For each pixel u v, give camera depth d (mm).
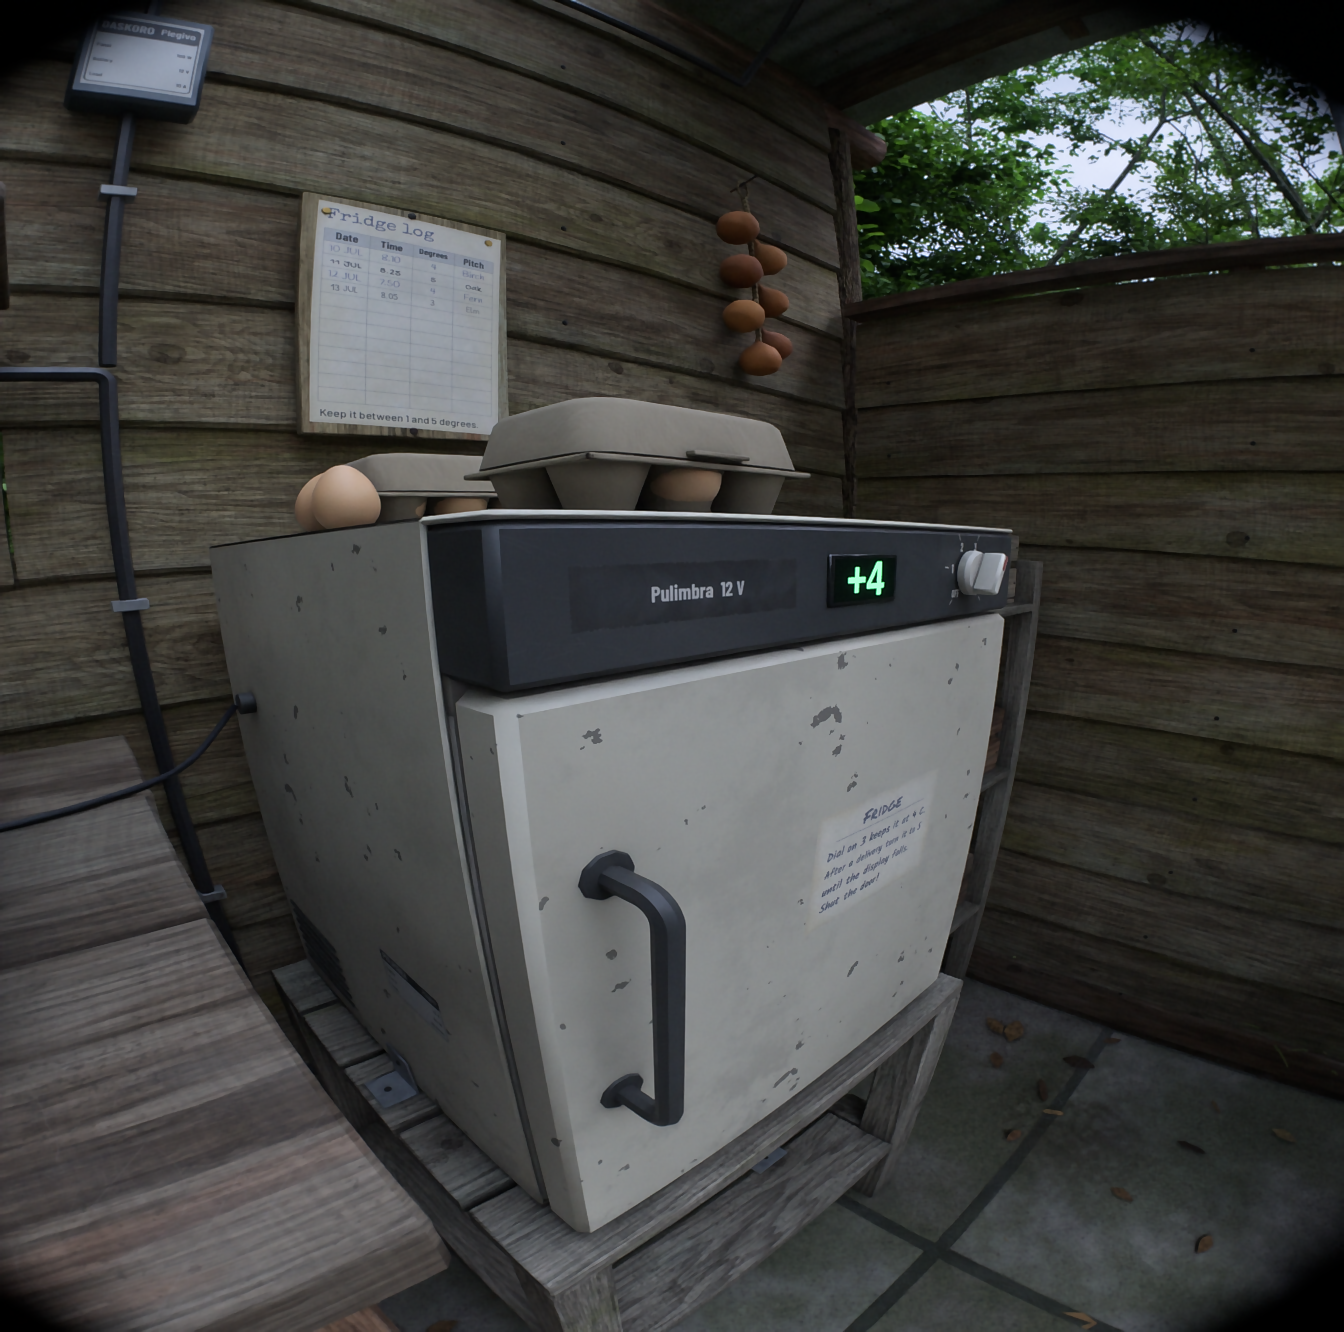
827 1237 695
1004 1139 839
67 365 489
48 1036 184
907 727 445
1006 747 1087
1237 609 862
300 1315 109
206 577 627
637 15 722
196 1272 106
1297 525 775
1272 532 801
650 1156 374
